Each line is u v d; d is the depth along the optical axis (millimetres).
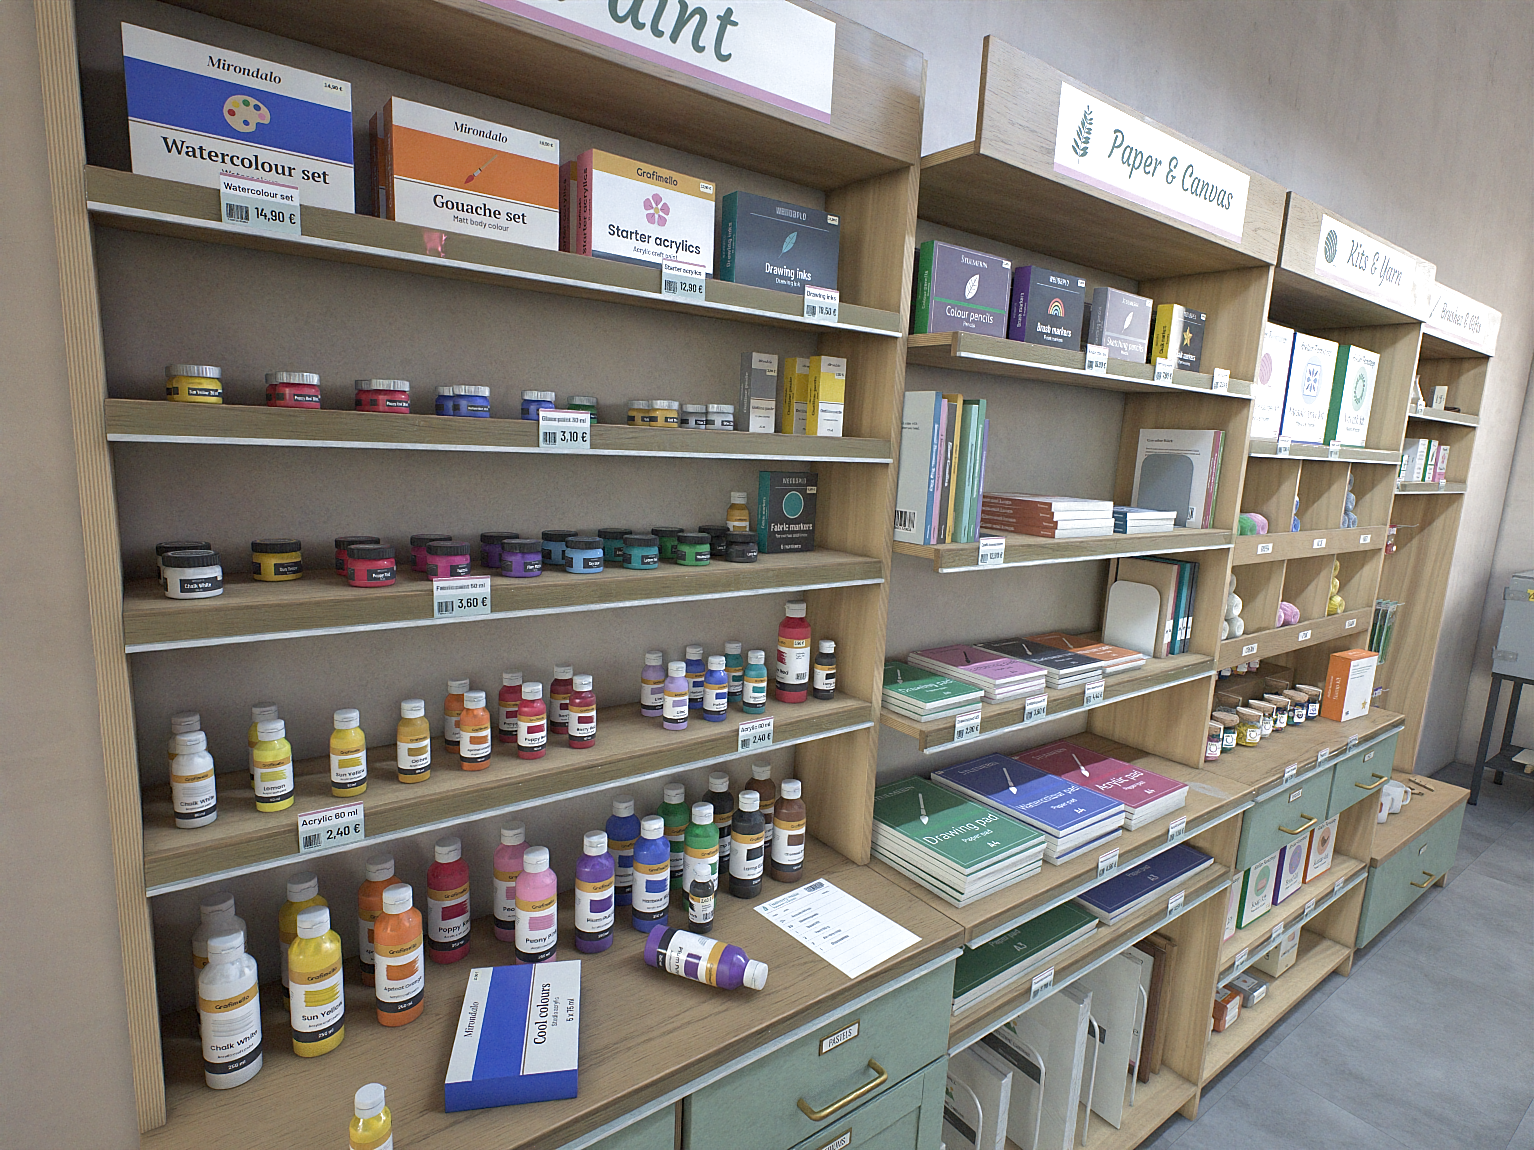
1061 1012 1670
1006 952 1470
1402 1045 2290
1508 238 3635
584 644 1243
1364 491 2461
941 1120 1291
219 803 907
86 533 724
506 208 959
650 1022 1015
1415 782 3131
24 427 836
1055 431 1864
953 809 1499
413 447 866
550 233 994
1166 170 1430
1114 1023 1827
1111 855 1481
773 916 1251
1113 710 2087
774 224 1190
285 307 946
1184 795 1707
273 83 806
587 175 1019
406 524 1063
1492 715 3880
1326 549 2175
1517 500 4267
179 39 759
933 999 1232
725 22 996
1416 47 2722
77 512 872
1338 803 2206
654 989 1076
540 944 1085
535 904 1073
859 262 1322
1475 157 3222
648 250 1074
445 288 1046
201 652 952
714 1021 1022
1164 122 1937
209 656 957
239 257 913
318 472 994
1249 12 2080
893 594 1632
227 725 979
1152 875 1778
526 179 967
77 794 910
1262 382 1931
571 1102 889
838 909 1279
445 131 908
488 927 1191
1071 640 1831
